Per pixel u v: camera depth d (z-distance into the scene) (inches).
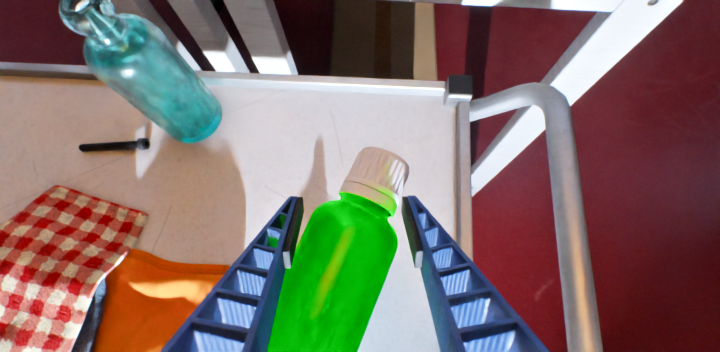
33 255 12.18
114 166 14.70
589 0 15.71
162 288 12.21
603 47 18.22
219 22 22.38
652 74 51.54
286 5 60.56
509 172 47.91
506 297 42.62
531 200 46.42
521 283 43.05
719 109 49.02
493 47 54.92
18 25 63.04
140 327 12.05
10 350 11.04
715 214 44.31
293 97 15.27
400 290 12.31
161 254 13.30
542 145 48.92
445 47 55.50
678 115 49.12
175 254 13.26
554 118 12.51
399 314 12.05
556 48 54.11
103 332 12.31
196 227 13.57
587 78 20.71
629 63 52.40
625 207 45.32
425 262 3.84
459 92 13.72
